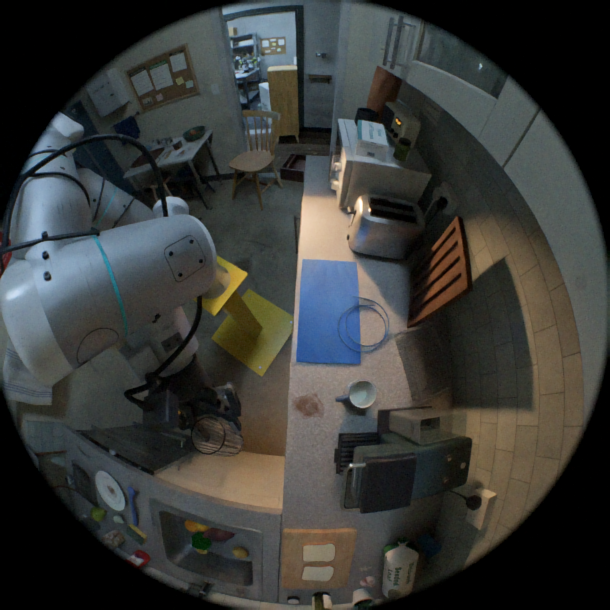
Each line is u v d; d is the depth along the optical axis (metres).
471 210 0.535
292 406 0.622
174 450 0.904
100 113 0.934
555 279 0.241
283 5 0.774
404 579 0.247
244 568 0.425
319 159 1.062
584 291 0.068
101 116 0.973
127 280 0.126
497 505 0.230
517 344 0.358
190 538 0.509
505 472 0.267
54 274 0.076
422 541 0.366
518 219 0.338
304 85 2.007
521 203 0.314
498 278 0.442
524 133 0.093
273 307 1.697
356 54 0.892
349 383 0.614
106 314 0.113
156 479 0.517
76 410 0.647
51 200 0.083
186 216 0.197
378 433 0.561
